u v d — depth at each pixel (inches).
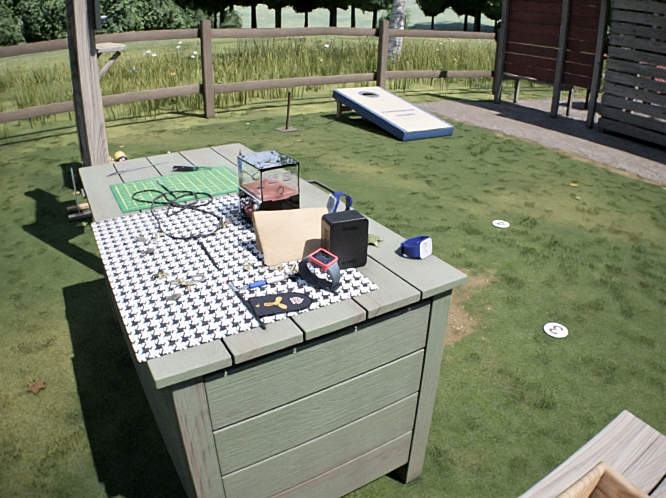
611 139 190.70
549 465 46.09
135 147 159.26
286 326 29.76
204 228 42.71
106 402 53.00
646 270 85.10
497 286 79.80
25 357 59.36
